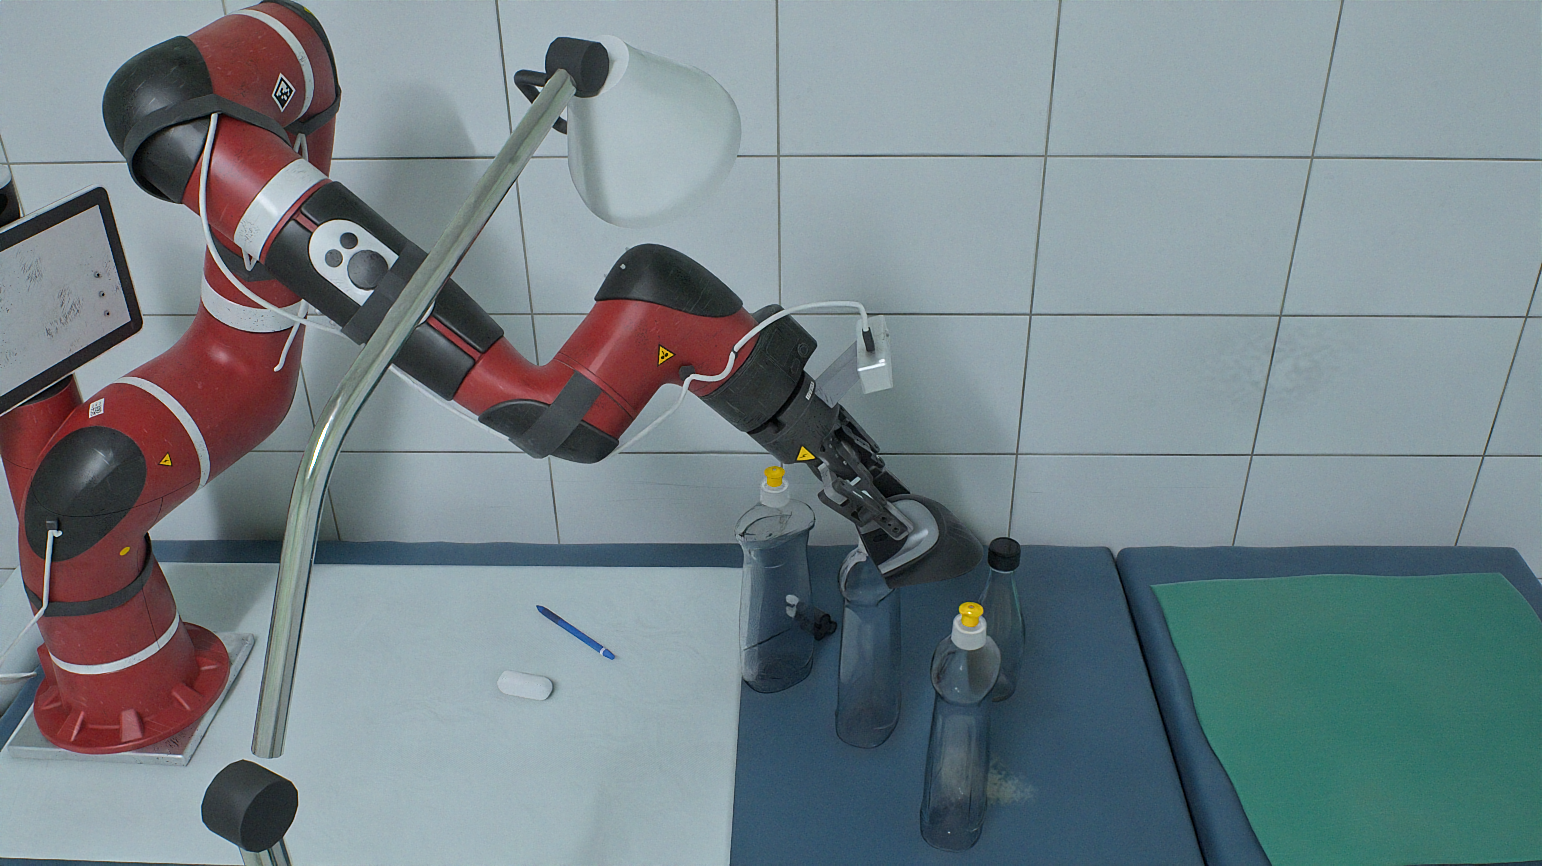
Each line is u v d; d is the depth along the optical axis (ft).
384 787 4.626
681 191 3.014
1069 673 5.084
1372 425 5.602
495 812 4.529
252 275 4.292
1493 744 4.709
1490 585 5.448
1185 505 5.840
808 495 5.863
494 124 5.015
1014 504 5.860
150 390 4.319
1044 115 4.942
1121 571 5.741
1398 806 4.482
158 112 3.402
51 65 4.930
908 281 5.312
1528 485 5.739
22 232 4.038
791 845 4.407
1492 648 5.132
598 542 6.028
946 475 5.790
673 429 5.703
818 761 4.714
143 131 3.394
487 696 5.001
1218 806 4.525
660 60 2.971
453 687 5.043
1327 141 4.960
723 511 5.920
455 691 5.025
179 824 4.489
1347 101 4.878
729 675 5.082
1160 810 4.513
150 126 3.391
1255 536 5.918
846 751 4.754
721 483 5.842
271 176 3.473
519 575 5.604
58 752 4.706
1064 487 5.806
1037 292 5.322
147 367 4.428
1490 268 5.210
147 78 3.425
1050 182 5.078
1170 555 5.684
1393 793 4.530
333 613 5.410
